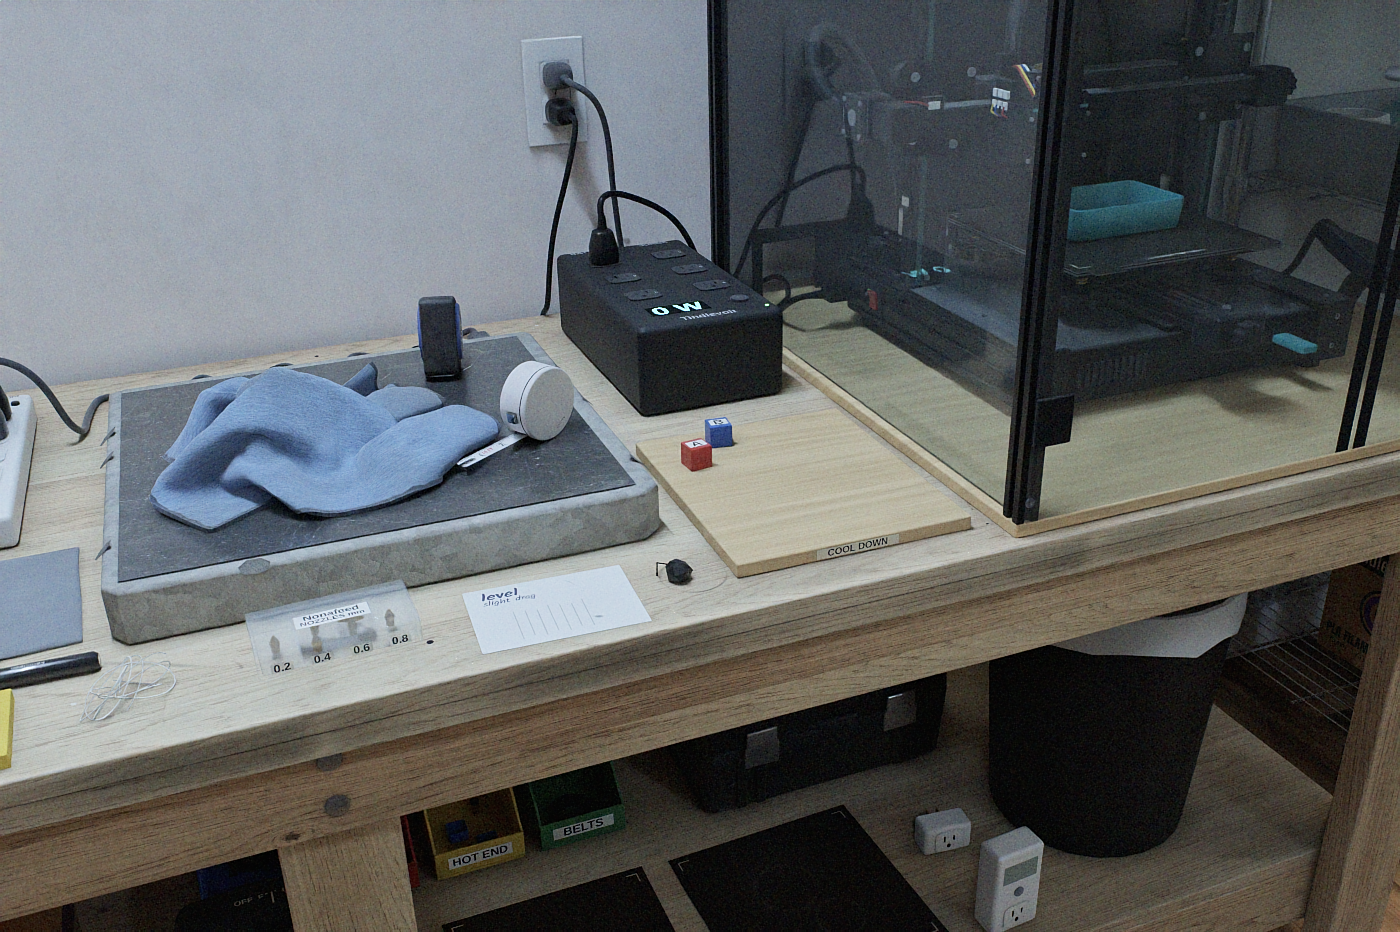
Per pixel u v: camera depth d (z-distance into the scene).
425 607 0.943
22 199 1.297
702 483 1.090
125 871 0.862
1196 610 1.547
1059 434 0.977
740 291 1.305
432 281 1.486
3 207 1.293
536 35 1.421
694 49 1.493
